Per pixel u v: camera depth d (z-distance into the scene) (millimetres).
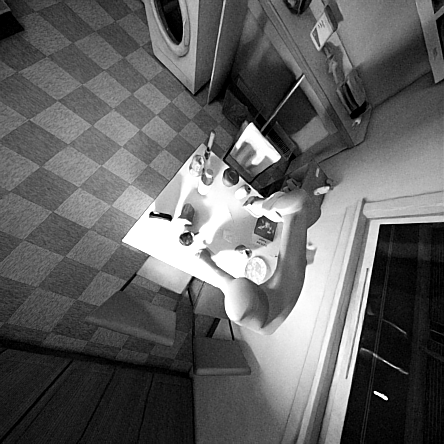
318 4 859
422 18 638
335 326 542
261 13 996
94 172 1006
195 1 815
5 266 794
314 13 894
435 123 664
